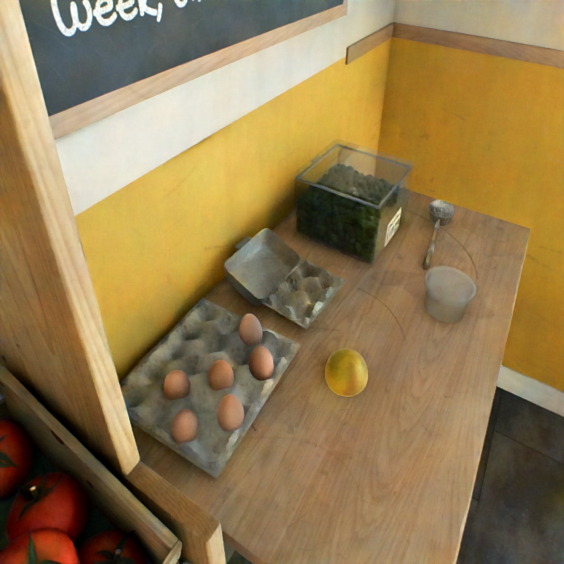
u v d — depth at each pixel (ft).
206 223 2.826
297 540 1.874
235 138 2.847
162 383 2.358
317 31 3.402
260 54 2.832
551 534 4.739
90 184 1.972
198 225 2.758
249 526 1.912
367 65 4.512
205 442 2.142
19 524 1.266
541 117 4.479
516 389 6.053
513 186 4.926
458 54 4.630
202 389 2.329
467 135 4.947
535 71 4.330
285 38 2.894
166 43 2.027
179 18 2.053
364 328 2.805
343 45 3.880
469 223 3.741
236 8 2.385
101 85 1.790
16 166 0.872
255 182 3.215
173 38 2.056
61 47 1.599
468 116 4.852
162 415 2.275
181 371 2.286
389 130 5.405
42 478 1.366
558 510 4.931
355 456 2.164
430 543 1.875
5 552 1.128
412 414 2.346
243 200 3.139
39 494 1.337
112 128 1.992
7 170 0.900
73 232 0.978
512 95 4.532
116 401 1.261
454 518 1.953
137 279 2.409
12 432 1.412
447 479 2.086
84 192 1.955
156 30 1.956
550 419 5.812
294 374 2.525
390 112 5.298
